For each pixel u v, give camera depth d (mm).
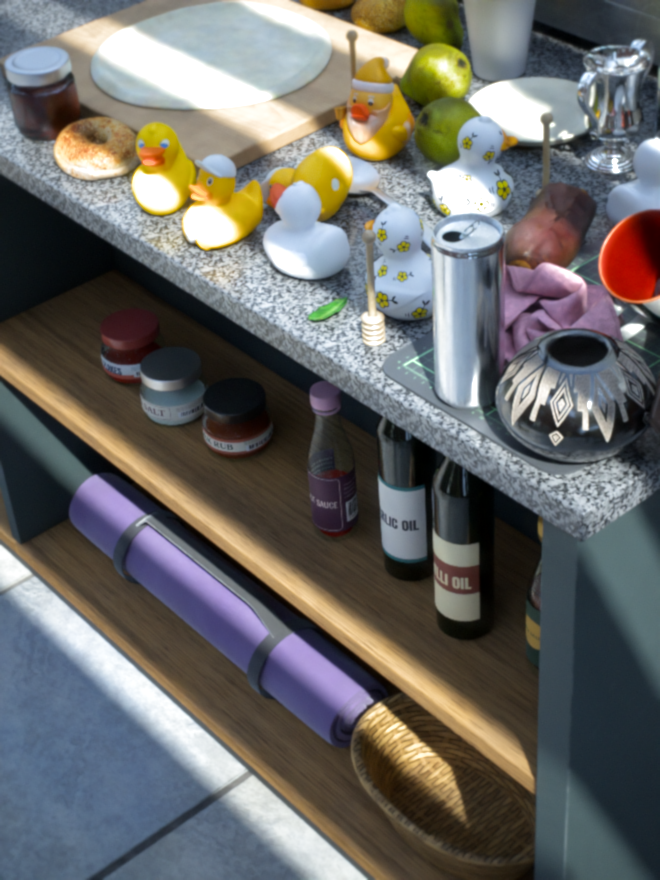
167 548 2247
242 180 1659
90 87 1811
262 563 1787
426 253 1438
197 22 1928
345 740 2041
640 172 1502
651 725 1530
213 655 2209
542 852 1562
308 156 1562
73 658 2419
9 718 2331
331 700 2013
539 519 1520
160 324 2182
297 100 1753
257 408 1902
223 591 2170
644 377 1230
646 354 1366
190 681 2173
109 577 2349
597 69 1593
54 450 2378
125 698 2348
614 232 1355
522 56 1790
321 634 2141
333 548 1799
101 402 2047
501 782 1981
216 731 2116
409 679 1634
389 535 1716
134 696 2350
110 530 2312
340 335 1423
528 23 1766
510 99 1753
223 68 1823
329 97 1754
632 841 1622
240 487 1895
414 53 1830
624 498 1242
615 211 1510
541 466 1256
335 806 1990
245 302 1475
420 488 1666
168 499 1896
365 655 1679
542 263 1396
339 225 1575
